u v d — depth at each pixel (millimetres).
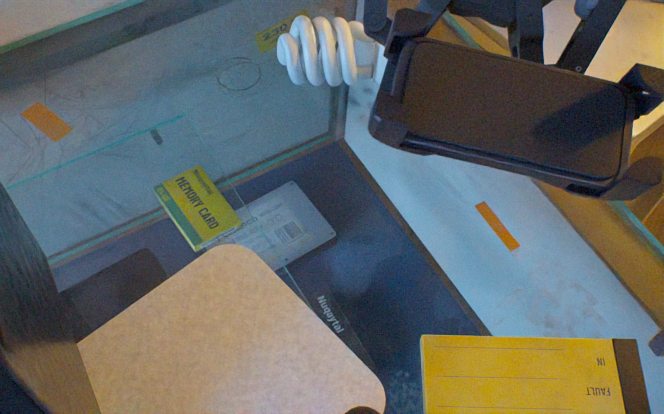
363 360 923
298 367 562
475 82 385
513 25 429
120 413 542
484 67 388
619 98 390
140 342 568
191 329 574
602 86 391
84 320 756
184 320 578
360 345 932
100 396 548
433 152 379
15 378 311
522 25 408
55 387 390
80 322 755
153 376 556
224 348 568
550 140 379
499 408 541
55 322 496
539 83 388
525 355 561
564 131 381
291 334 574
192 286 592
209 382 555
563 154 377
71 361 496
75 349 545
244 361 563
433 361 557
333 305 957
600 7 410
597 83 391
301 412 546
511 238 622
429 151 378
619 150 380
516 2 410
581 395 547
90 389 537
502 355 561
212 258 604
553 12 885
